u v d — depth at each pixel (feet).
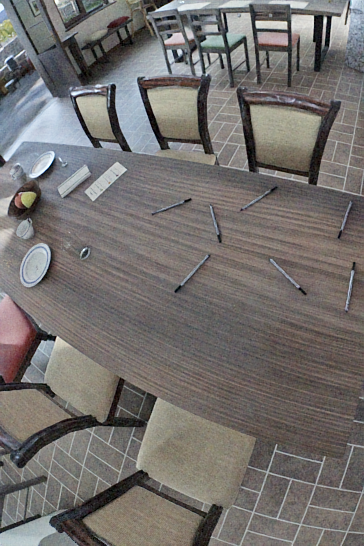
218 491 2.344
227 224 3.016
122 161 3.637
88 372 3.028
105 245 2.945
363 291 2.590
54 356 3.104
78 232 3.057
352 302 2.542
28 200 3.073
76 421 2.360
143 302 2.599
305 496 3.344
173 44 8.072
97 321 2.495
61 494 2.944
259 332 2.440
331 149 6.974
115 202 3.258
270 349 2.361
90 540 1.034
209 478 2.422
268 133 3.801
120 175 3.491
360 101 8.093
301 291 2.601
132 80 9.758
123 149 5.072
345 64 9.431
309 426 2.015
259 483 3.490
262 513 3.195
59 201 3.348
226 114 7.907
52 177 3.627
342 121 7.561
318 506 3.232
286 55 9.887
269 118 3.610
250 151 4.120
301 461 3.673
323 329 2.431
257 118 3.668
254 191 3.226
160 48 11.356
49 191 3.473
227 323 2.488
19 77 13.592
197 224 3.032
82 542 0.965
